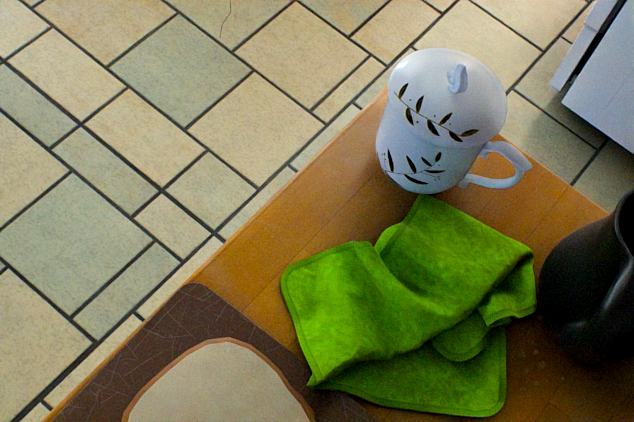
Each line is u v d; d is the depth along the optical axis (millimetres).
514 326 685
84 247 1617
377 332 651
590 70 1809
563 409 659
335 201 712
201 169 1733
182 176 1719
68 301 1564
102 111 1760
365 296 666
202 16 1912
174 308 634
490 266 676
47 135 1714
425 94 642
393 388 643
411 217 695
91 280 1589
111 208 1662
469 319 662
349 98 1871
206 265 668
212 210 1694
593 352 604
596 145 1916
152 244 1643
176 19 1897
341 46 1934
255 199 1720
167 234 1655
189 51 1863
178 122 1776
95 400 595
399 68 659
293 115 1828
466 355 652
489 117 646
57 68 1791
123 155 1720
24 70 1776
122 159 1717
